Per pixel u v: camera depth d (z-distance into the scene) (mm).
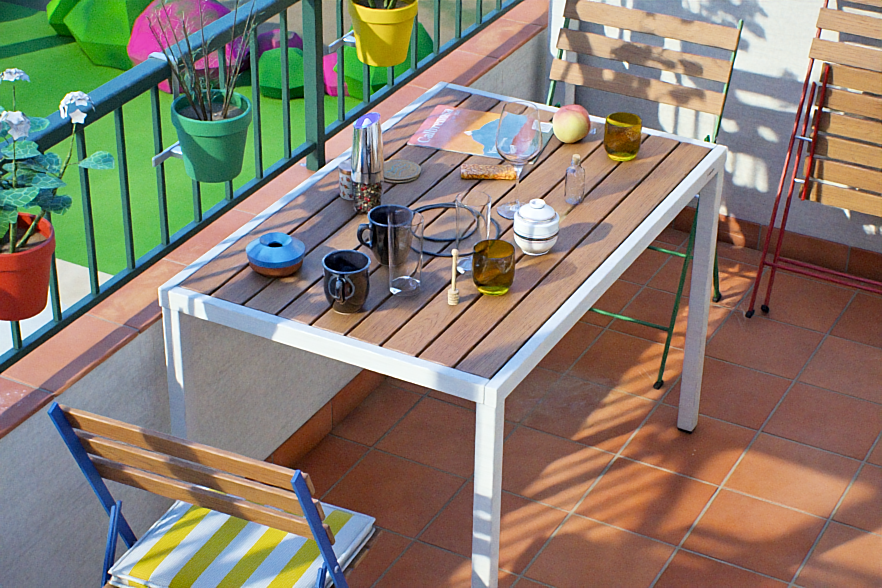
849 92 4561
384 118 4279
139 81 3336
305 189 3738
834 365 4561
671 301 4821
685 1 4831
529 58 4767
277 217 3628
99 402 3404
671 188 3764
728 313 4772
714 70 4334
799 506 4057
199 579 3041
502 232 3591
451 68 4537
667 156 3911
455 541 3931
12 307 2982
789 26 4723
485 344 3230
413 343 3229
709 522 4003
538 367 4536
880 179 4586
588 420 4336
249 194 3807
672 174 3818
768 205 4992
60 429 2910
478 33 4735
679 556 3899
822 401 4421
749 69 4833
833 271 4670
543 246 3487
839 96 4574
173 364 3463
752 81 4845
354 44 3974
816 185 4668
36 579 3371
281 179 4000
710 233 4013
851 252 4930
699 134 4993
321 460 4180
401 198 3706
